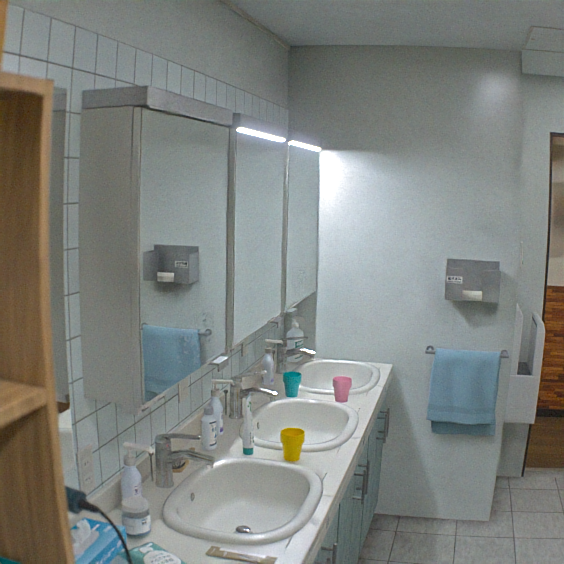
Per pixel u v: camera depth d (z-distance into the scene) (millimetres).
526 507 3230
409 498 3218
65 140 1372
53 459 722
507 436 3636
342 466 1954
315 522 1595
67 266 1420
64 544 737
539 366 3225
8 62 1142
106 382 1481
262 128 2179
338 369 3129
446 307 3063
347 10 2386
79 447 1485
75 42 1361
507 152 2901
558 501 3259
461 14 2302
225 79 2327
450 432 3090
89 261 1455
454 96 2934
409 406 3165
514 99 2859
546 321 4594
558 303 4556
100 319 1464
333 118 3099
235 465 1944
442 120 2964
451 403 3029
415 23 2518
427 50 2939
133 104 1383
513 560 2697
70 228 1422
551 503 3245
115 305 1449
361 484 2485
